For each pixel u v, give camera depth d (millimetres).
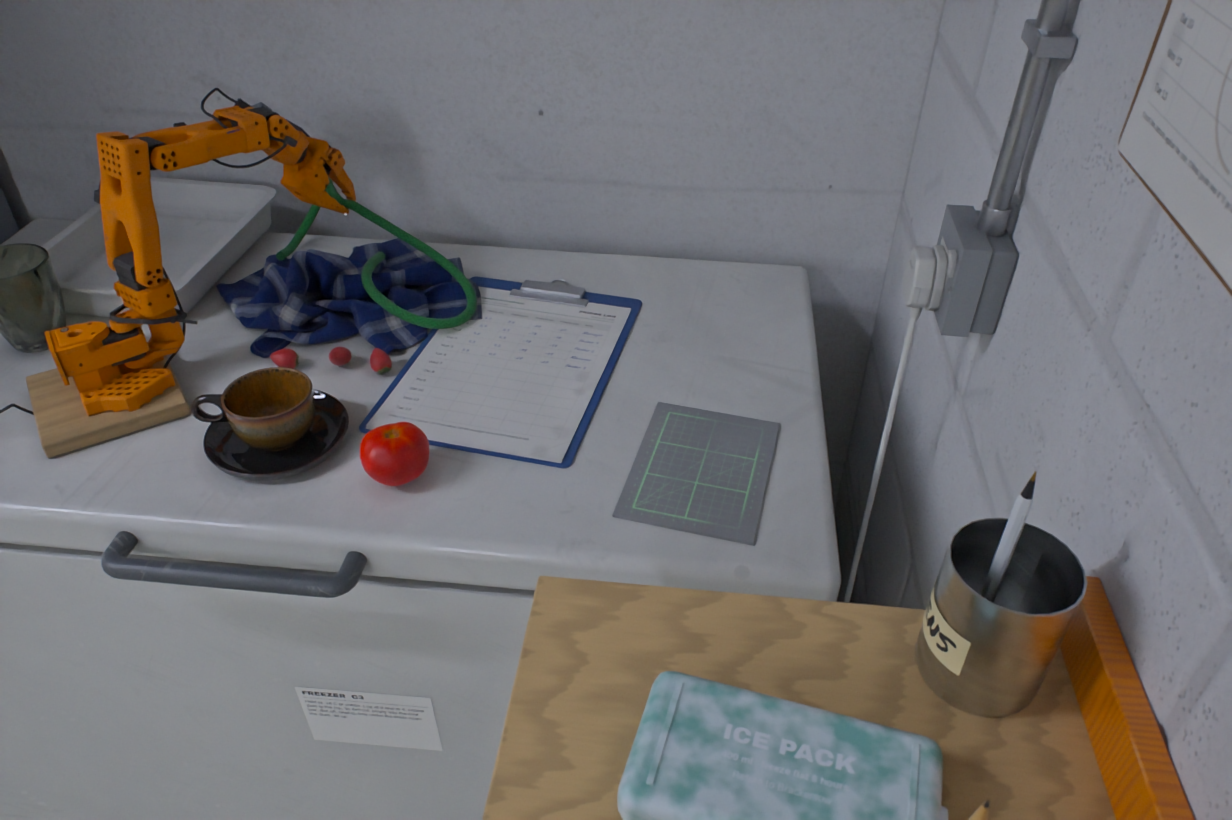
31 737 1125
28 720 1101
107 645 989
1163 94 479
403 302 1104
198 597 922
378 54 1227
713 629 605
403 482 877
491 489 895
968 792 518
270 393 951
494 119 1265
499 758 530
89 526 867
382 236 1395
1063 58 698
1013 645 513
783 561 827
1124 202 594
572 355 1067
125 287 944
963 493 890
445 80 1239
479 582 860
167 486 891
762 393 1022
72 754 1140
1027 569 567
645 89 1219
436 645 931
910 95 1189
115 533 869
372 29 1207
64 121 1332
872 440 1351
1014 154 760
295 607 916
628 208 1326
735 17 1153
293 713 1034
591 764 528
